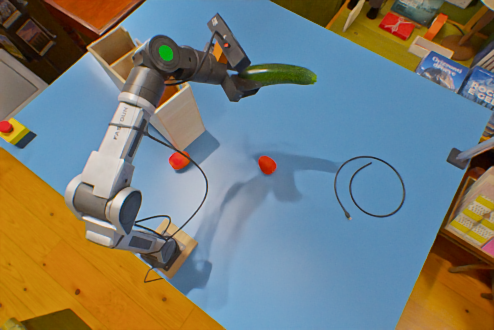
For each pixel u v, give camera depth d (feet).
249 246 2.564
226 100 3.118
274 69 1.804
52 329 4.182
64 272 5.196
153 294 5.065
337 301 2.402
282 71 1.805
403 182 2.756
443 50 4.251
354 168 2.834
